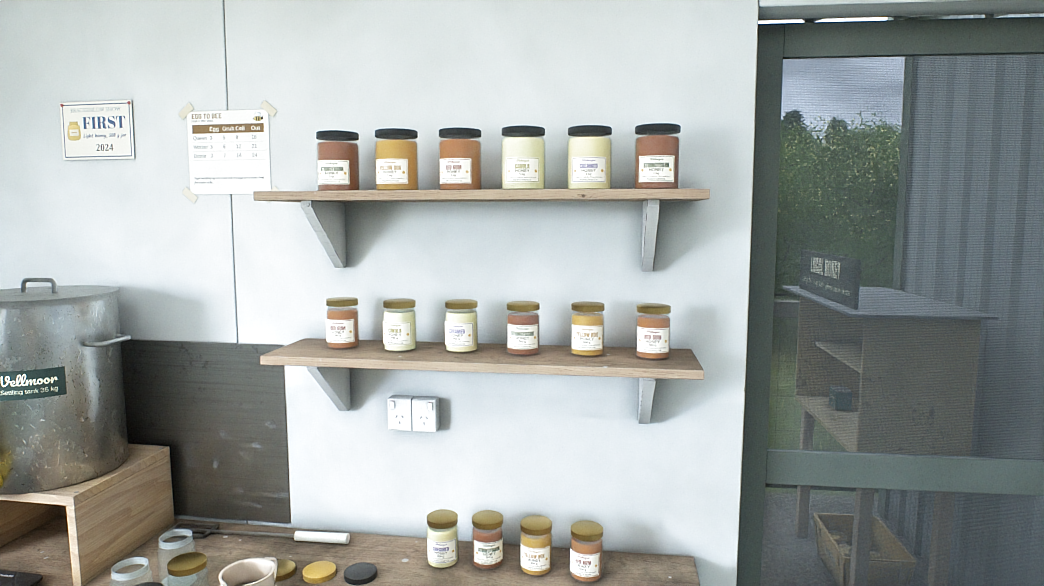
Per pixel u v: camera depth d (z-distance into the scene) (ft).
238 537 5.069
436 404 4.895
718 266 4.593
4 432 4.243
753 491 5.016
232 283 5.125
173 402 5.300
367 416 5.083
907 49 4.537
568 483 4.913
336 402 4.901
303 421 5.164
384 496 5.135
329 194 4.217
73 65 5.123
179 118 5.042
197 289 5.173
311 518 5.246
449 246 4.848
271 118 4.937
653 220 4.143
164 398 5.308
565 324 4.789
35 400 4.280
